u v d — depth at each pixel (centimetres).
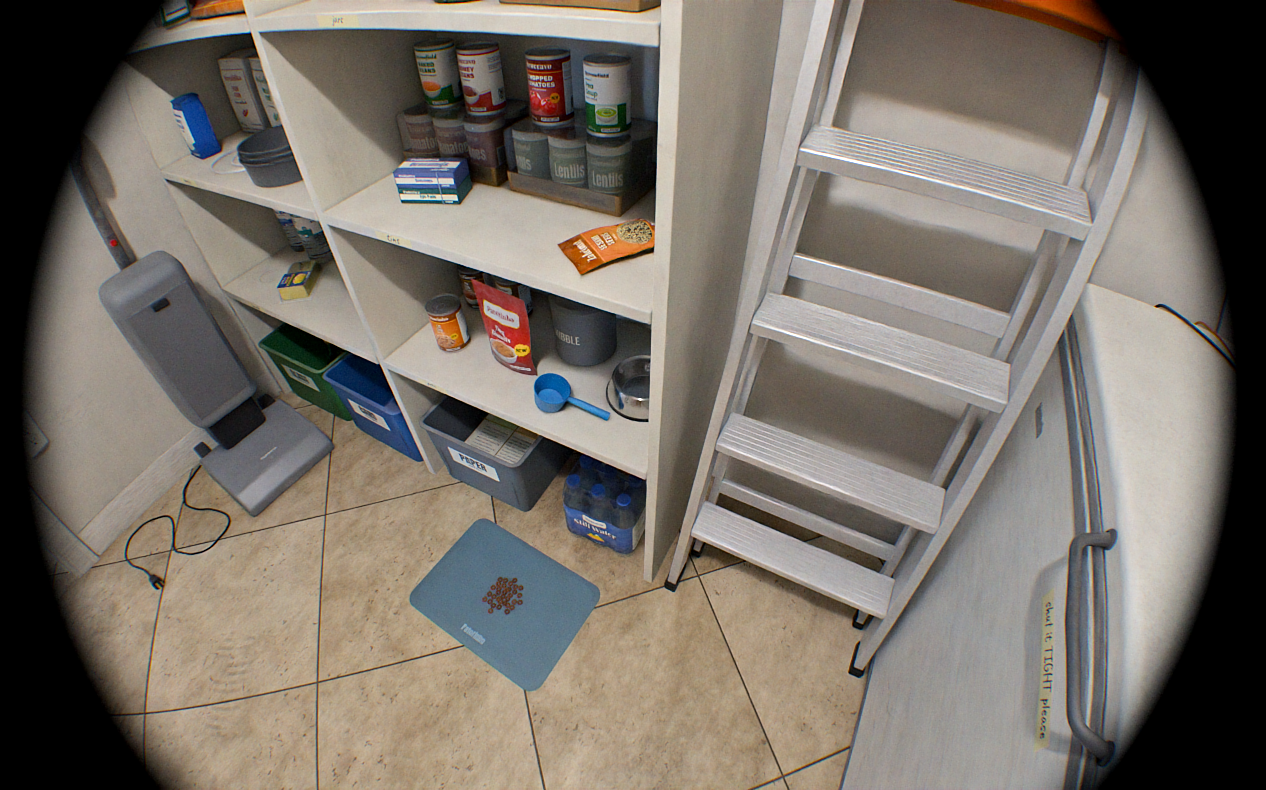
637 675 112.3
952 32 62.7
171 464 143.4
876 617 105.5
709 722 105.5
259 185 100.6
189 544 132.2
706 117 58.5
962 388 69.9
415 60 97.2
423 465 151.7
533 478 134.2
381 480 148.0
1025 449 70.8
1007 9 55.3
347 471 150.1
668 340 73.5
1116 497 44.0
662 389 79.2
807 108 62.2
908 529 96.9
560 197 90.6
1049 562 53.1
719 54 55.7
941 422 103.1
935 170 60.4
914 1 62.5
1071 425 58.5
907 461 113.6
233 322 150.4
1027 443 70.8
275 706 105.4
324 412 166.3
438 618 120.5
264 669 110.8
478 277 123.5
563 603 123.2
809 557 105.1
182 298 115.3
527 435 145.3
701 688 110.2
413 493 145.2
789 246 80.5
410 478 148.5
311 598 123.3
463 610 121.9
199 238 129.5
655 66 85.0
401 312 117.8
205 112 110.7
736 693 109.4
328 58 81.5
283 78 76.1
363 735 102.6
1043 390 71.0
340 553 132.0
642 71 86.6
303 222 136.5
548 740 103.2
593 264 76.4
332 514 140.1
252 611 120.3
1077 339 63.8
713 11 50.4
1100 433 50.7
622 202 86.3
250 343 157.8
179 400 124.4
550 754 101.4
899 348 74.8
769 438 94.9
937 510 84.2
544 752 101.6
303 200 95.5
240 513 139.6
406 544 134.1
